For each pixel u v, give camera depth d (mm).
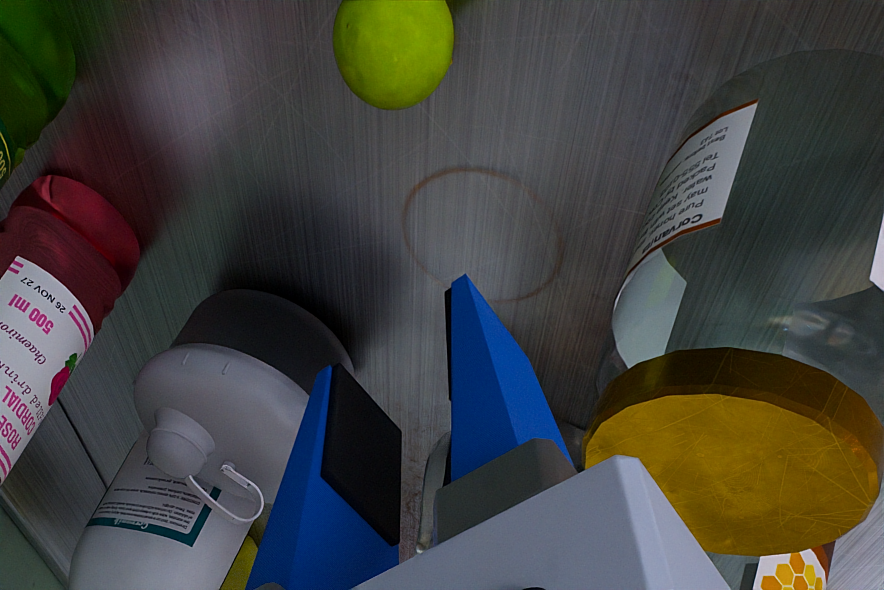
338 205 375
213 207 405
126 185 416
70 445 668
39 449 632
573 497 83
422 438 498
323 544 140
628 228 329
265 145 363
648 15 264
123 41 346
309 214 386
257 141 362
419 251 379
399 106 284
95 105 380
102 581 542
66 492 684
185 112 364
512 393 129
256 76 336
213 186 394
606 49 277
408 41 265
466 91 307
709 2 254
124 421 624
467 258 372
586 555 78
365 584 97
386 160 345
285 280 429
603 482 82
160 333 511
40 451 634
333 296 425
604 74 284
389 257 389
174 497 550
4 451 395
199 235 426
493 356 132
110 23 341
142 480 568
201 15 323
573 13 271
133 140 389
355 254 396
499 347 142
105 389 595
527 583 81
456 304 149
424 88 278
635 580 73
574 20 273
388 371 458
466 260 373
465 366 134
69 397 626
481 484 104
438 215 359
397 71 270
